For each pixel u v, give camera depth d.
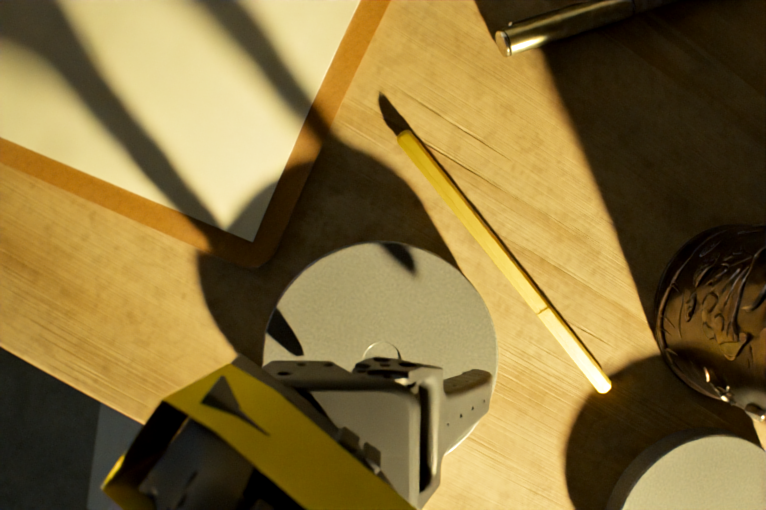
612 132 0.336
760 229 0.309
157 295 0.300
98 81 0.278
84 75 0.276
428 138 0.317
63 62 0.274
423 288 0.309
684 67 0.339
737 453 0.355
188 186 0.293
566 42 0.325
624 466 0.361
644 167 0.341
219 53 0.288
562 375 0.347
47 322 0.291
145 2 0.278
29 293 0.287
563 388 0.348
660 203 0.346
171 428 0.177
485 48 0.317
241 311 0.309
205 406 0.156
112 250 0.293
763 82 0.349
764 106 0.351
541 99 0.326
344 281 0.301
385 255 0.303
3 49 0.267
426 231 0.323
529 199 0.331
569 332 0.339
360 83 0.307
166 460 0.152
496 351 0.320
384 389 0.205
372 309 0.305
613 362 0.351
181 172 0.292
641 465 0.350
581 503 0.358
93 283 0.293
